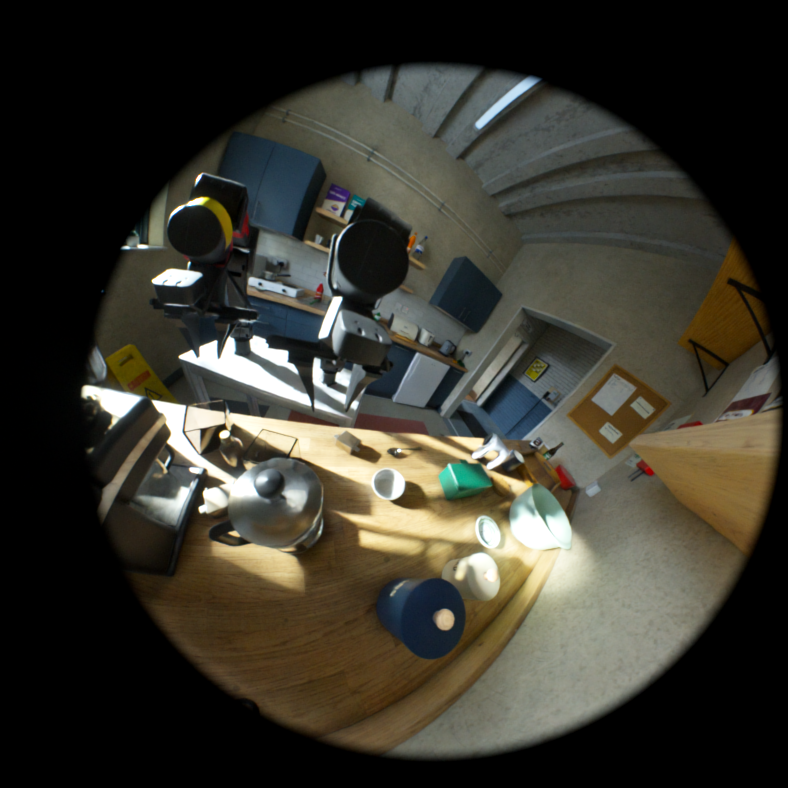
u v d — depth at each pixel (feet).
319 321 3.863
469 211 3.915
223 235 0.213
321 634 0.345
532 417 10.169
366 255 0.293
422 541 1.001
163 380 1.533
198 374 0.878
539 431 4.471
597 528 1.149
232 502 0.286
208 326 2.291
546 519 1.543
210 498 0.419
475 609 0.717
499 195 3.420
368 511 0.989
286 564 0.506
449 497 1.378
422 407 8.121
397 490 1.205
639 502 0.922
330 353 0.537
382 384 6.378
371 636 0.427
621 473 1.960
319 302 4.128
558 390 8.883
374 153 1.871
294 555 0.560
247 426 0.861
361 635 0.415
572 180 1.576
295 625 0.322
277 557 0.504
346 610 0.484
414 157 2.206
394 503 1.139
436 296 5.821
